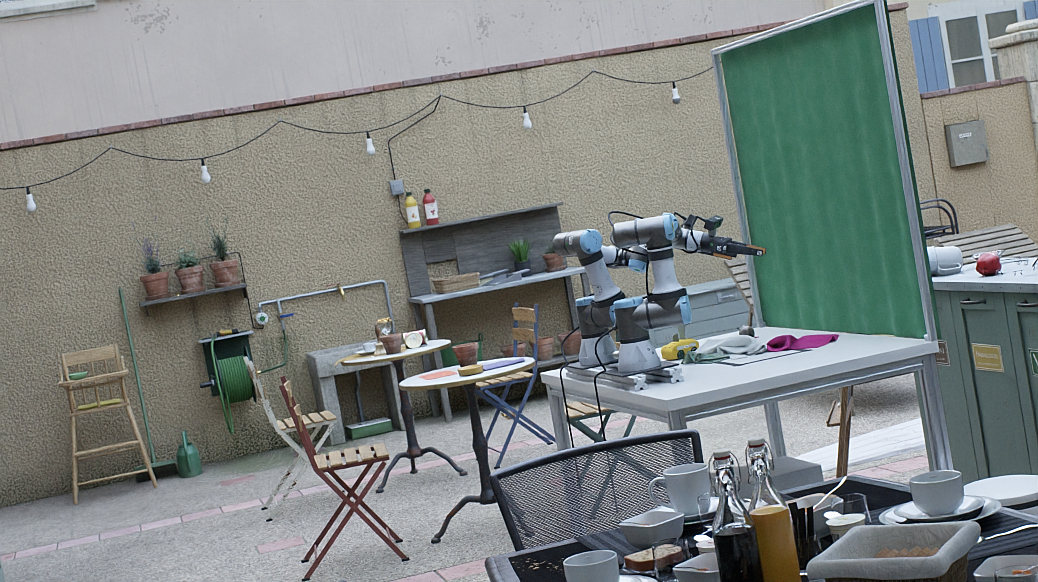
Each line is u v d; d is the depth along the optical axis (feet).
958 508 9.402
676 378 15.021
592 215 37.524
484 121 36.814
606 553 8.923
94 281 34.648
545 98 37.176
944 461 14.880
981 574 7.621
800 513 8.710
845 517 8.992
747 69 17.643
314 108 35.816
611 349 16.416
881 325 15.842
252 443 35.582
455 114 36.638
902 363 14.714
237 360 34.452
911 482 9.301
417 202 36.449
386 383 35.784
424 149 36.483
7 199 34.160
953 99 39.885
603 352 16.346
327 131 35.903
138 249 34.874
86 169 34.570
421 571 21.236
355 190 36.075
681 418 14.117
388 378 35.392
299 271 35.775
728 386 14.205
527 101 37.065
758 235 18.137
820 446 24.963
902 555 7.935
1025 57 40.246
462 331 36.765
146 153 34.893
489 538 22.527
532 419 33.307
